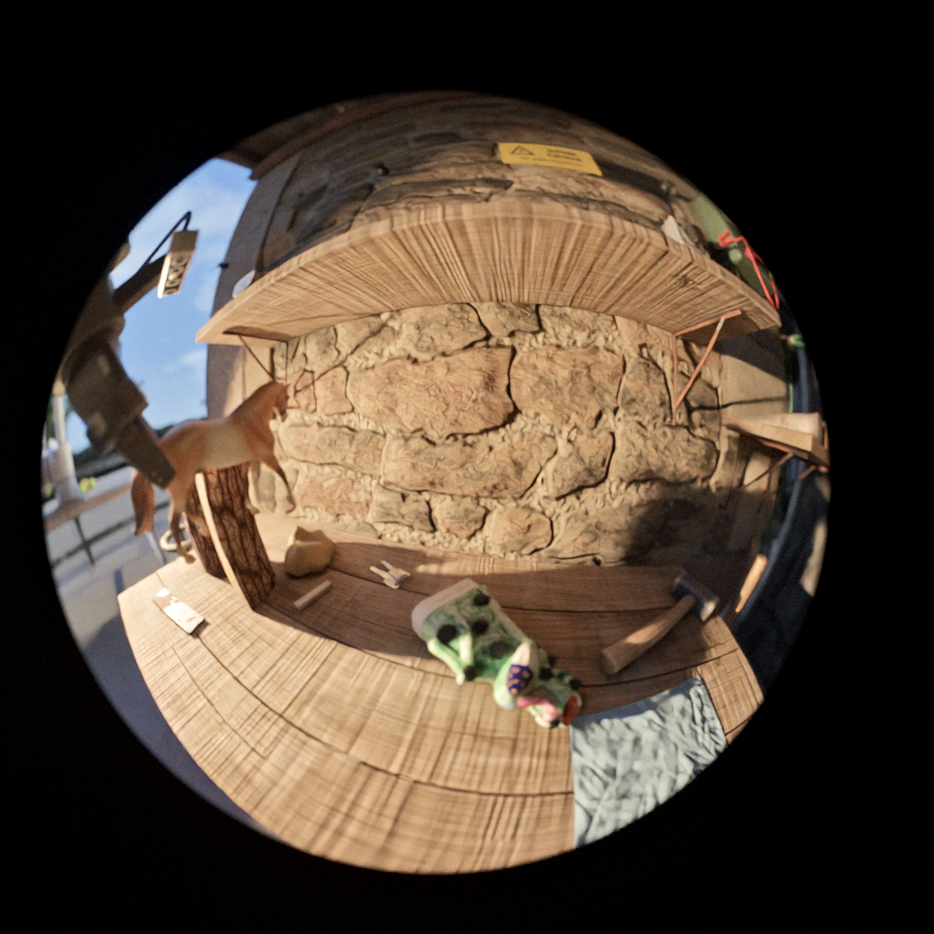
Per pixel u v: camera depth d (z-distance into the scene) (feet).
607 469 1.157
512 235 0.463
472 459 1.370
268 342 1.350
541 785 0.226
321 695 0.534
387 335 1.301
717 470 0.872
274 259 1.294
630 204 0.453
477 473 1.371
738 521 0.826
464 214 0.396
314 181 0.873
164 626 0.503
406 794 0.239
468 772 0.312
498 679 0.524
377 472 1.566
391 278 0.793
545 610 0.953
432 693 0.596
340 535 1.615
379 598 1.055
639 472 1.072
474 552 1.567
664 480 1.052
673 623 0.584
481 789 0.251
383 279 0.796
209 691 0.364
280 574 1.132
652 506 1.120
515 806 0.176
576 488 1.252
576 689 0.480
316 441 1.621
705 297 0.314
